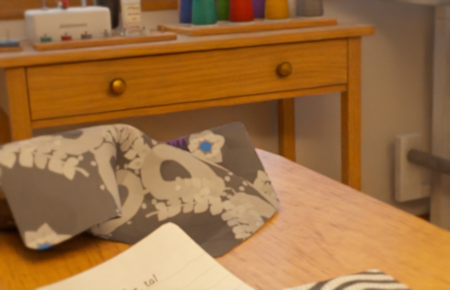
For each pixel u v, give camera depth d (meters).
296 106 2.200
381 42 2.270
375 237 0.391
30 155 0.369
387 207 0.439
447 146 2.202
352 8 2.205
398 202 2.427
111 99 1.545
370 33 1.733
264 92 1.681
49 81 1.487
